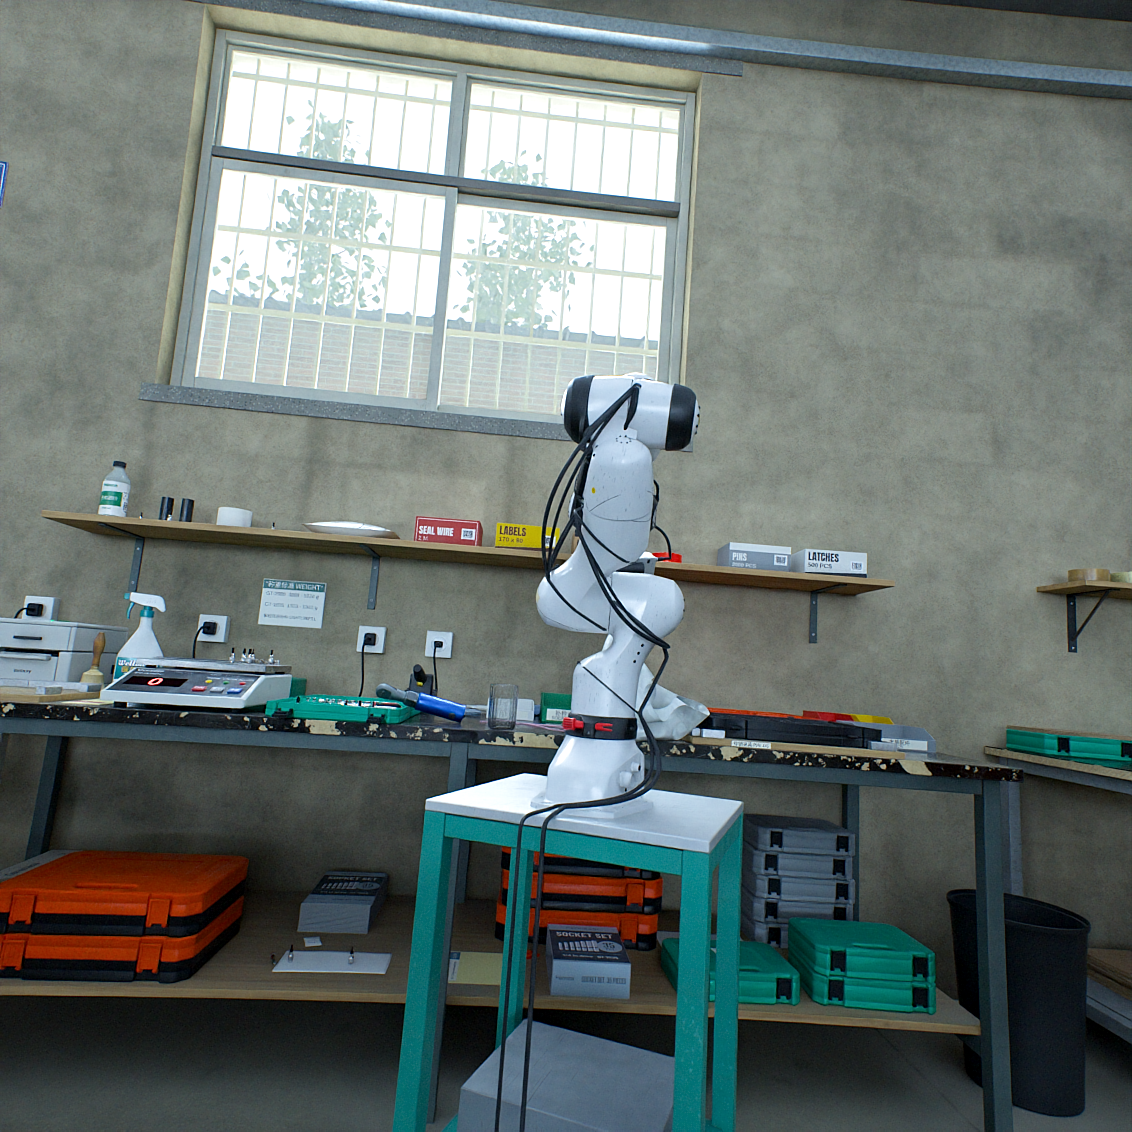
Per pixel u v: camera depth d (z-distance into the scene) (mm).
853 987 1754
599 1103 1107
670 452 2606
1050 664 2600
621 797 1100
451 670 2448
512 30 2766
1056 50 2931
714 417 2635
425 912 1110
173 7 2692
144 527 2229
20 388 2473
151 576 2421
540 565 2425
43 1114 1540
